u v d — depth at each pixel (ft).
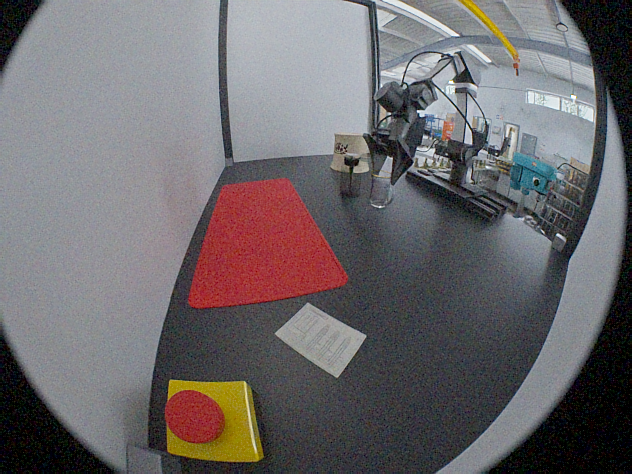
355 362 0.510
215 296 0.783
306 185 2.104
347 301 0.770
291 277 0.913
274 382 0.453
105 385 0.164
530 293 0.495
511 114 17.055
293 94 3.073
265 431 0.290
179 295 0.764
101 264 0.352
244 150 3.272
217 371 0.466
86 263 0.290
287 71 2.877
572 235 0.477
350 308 0.734
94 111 0.329
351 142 2.397
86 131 0.309
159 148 0.834
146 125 0.684
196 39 1.256
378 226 1.316
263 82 2.869
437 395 0.316
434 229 1.225
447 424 0.202
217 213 1.540
